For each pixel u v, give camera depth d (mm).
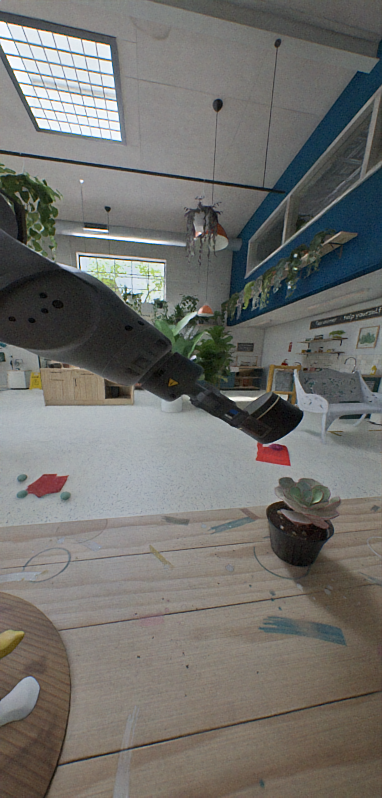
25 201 2125
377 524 425
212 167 3947
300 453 2264
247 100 2921
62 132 3379
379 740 181
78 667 220
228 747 176
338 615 270
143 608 273
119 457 2085
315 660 229
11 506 1374
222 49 2447
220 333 4521
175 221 5510
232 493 1557
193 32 2324
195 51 2467
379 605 282
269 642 243
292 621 263
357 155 3226
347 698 204
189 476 1771
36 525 404
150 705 197
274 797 156
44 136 3454
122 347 243
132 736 180
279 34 2193
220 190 4475
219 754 173
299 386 2891
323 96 2859
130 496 1498
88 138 3463
